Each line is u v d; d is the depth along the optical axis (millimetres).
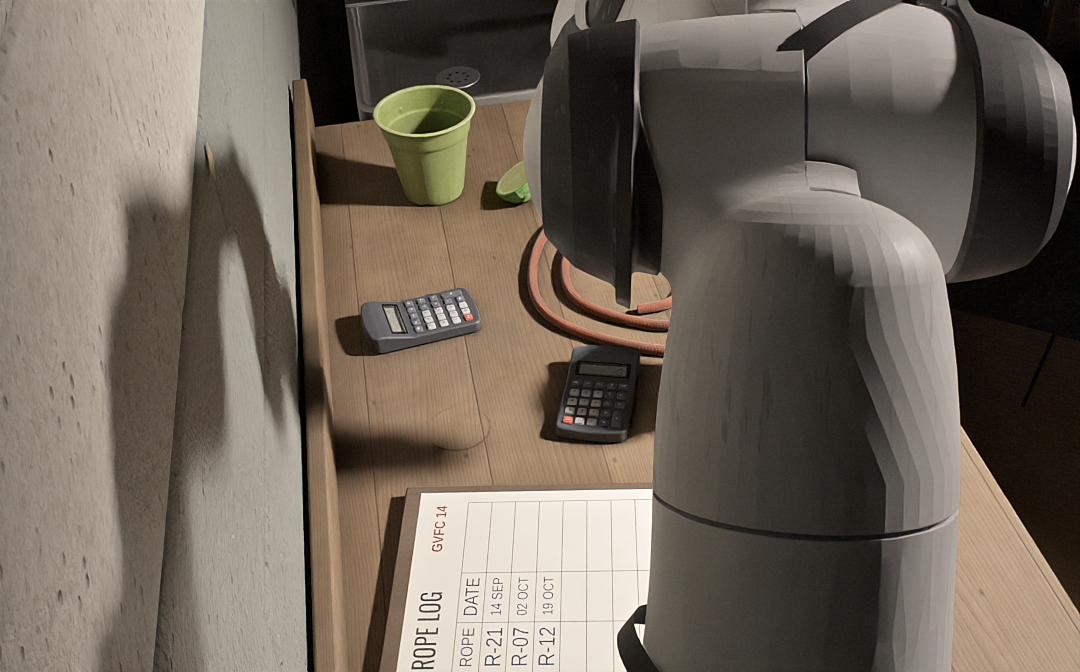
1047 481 2375
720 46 518
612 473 1221
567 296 1428
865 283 438
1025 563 1110
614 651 1049
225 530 711
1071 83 3474
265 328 1051
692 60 516
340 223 1575
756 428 444
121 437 505
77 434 444
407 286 1468
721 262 456
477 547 1144
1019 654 1040
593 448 1248
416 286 1467
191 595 594
